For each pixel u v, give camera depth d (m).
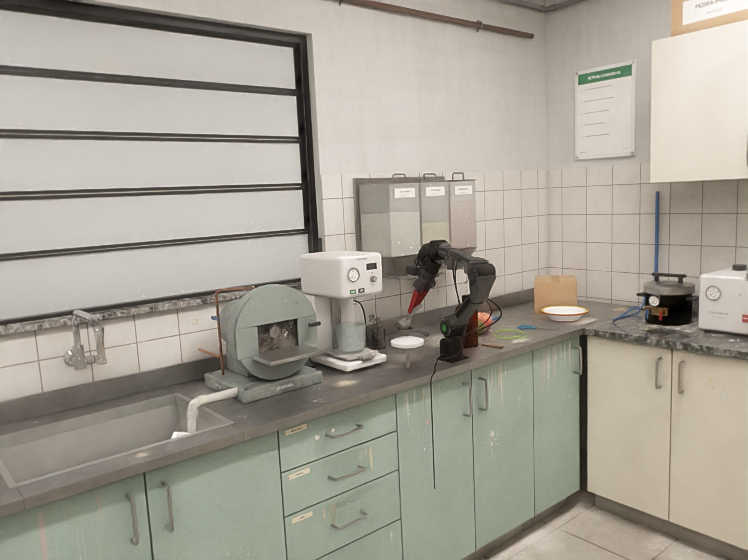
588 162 3.314
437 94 2.926
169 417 2.072
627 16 3.054
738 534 2.391
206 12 2.185
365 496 2.061
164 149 2.202
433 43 2.885
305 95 2.515
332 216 2.588
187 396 2.054
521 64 3.299
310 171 2.559
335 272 2.175
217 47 2.297
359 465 2.026
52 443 1.848
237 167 2.386
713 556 2.518
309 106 2.531
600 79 3.182
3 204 1.902
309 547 1.931
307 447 1.896
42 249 1.980
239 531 1.768
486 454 2.448
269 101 2.451
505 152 3.273
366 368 2.285
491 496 2.489
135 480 1.566
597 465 2.833
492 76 3.161
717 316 2.526
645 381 2.604
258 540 1.811
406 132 2.822
